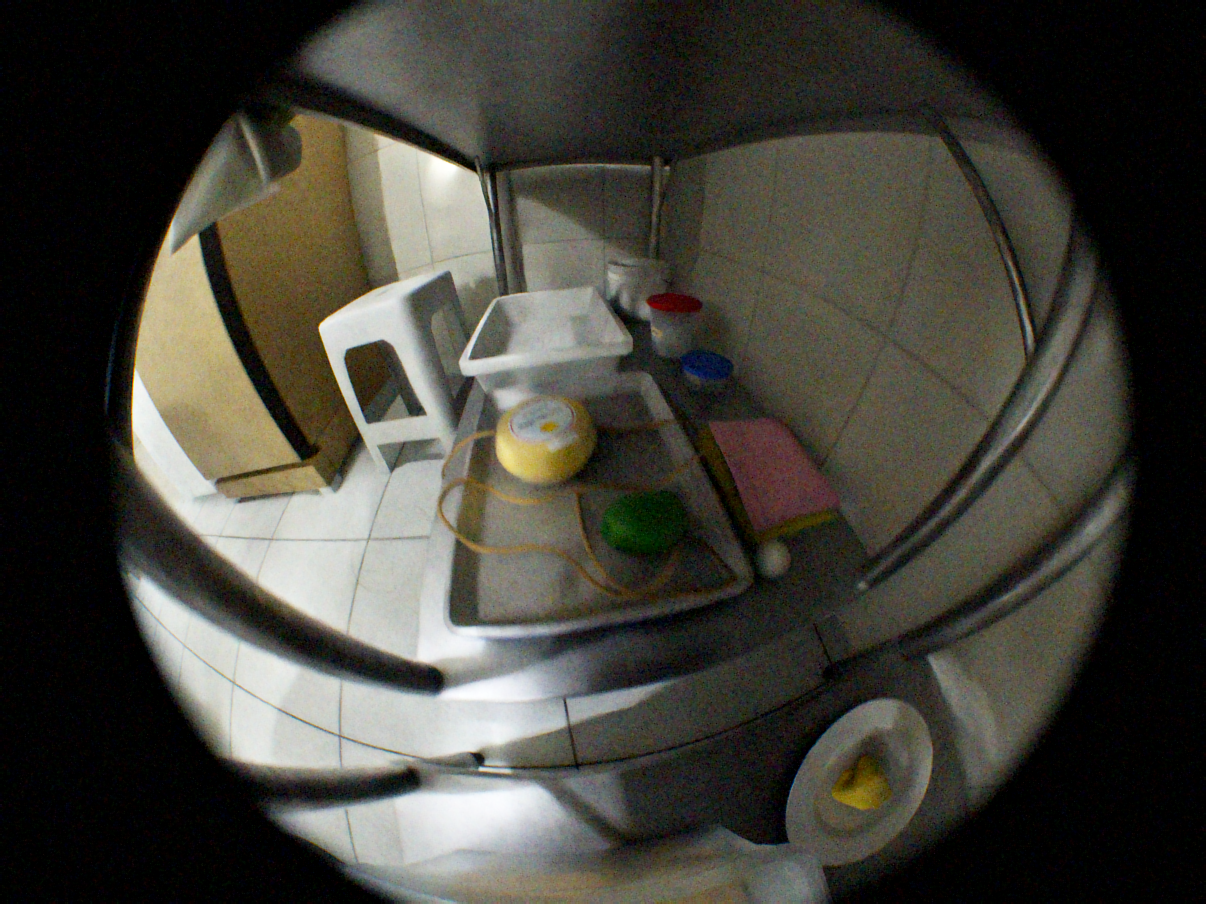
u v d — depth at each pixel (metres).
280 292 0.361
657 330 0.656
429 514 0.589
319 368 0.554
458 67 0.120
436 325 1.020
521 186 0.756
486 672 0.226
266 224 0.242
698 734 0.299
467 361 0.500
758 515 0.346
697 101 0.263
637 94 0.256
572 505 0.366
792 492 0.370
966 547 0.188
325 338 0.417
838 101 0.145
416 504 0.606
